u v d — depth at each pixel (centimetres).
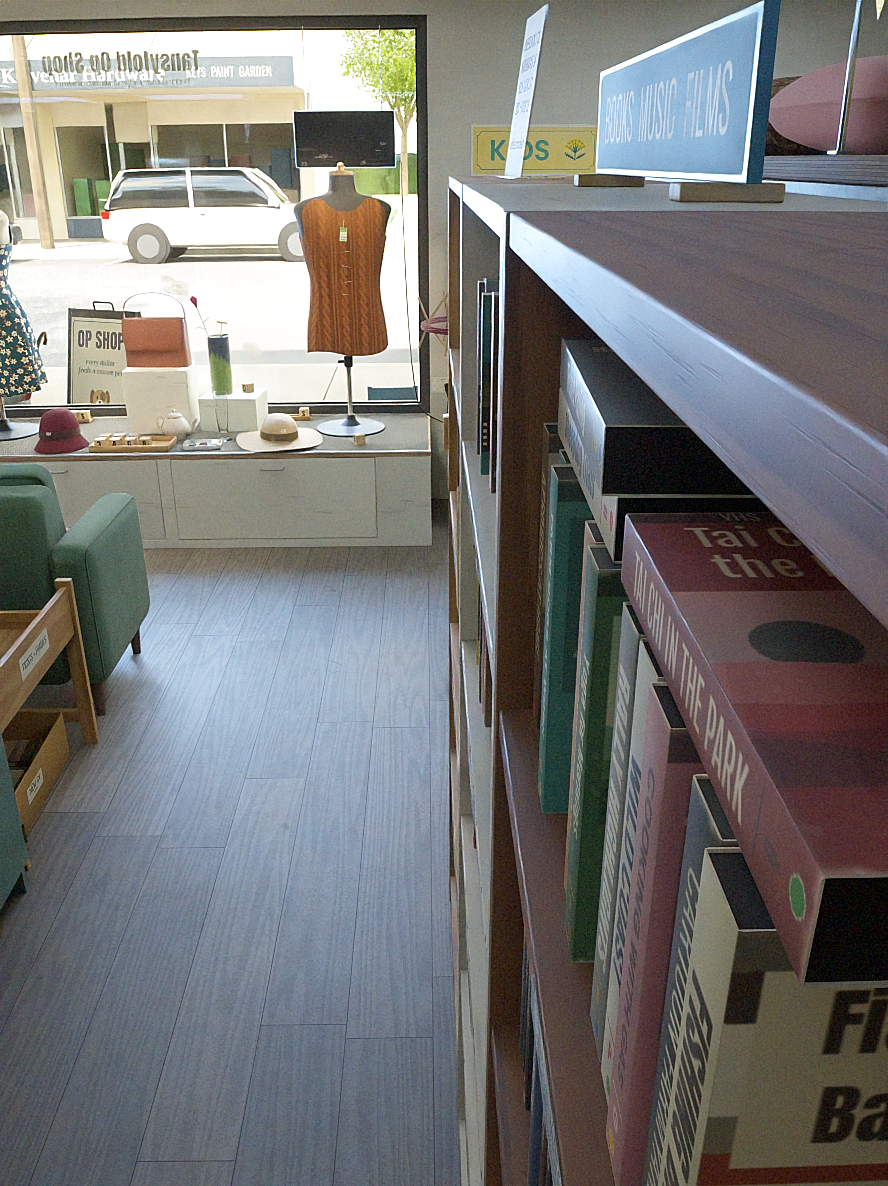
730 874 20.8
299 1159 177.0
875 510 9.9
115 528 318.5
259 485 447.2
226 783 285.6
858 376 12.4
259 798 278.9
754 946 19.3
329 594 409.3
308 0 429.3
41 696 332.3
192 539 458.0
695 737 24.9
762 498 13.2
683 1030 23.2
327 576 426.9
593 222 43.1
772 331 15.7
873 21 435.3
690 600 27.1
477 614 126.7
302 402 508.8
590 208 55.6
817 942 17.4
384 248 445.7
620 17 433.8
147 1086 191.2
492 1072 77.6
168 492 447.8
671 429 34.6
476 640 129.8
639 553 31.6
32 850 257.7
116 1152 178.1
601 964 38.1
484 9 431.9
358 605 399.1
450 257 178.9
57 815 271.6
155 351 465.9
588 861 41.4
